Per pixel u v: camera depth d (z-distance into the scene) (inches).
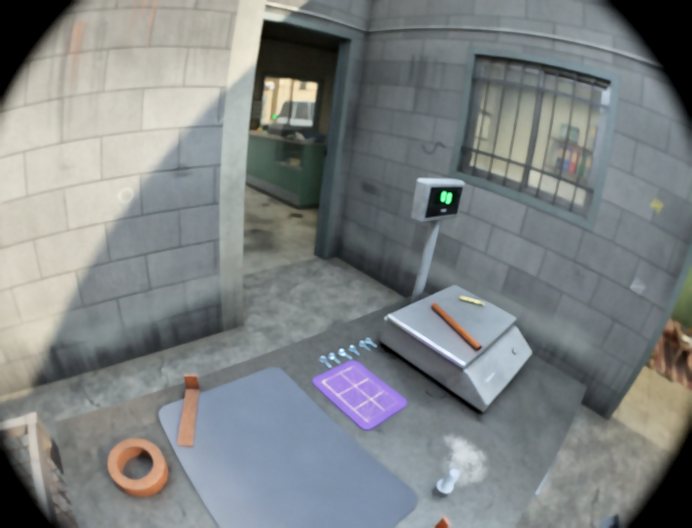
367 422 25.08
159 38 44.26
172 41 46.25
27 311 45.54
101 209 51.65
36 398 47.51
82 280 53.44
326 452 21.98
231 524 15.57
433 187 29.53
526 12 57.14
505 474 20.63
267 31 180.70
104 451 17.50
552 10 51.68
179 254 67.41
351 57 98.42
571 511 41.64
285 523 16.39
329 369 30.41
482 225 85.87
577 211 66.27
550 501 44.89
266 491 18.32
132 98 46.86
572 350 71.11
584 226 64.02
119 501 14.53
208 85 55.71
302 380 28.66
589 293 65.85
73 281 52.00
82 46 34.88
